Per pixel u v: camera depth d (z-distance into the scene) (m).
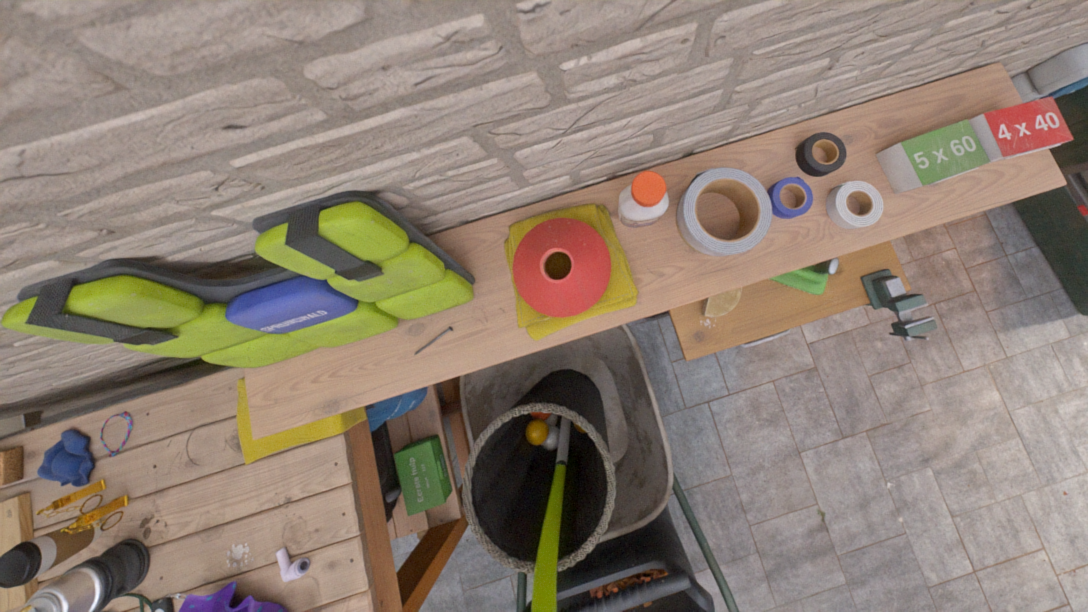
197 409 0.801
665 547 1.087
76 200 0.241
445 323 0.538
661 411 1.715
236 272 0.464
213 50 0.165
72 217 0.253
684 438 1.694
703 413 1.710
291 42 0.173
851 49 0.381
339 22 0.170
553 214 0.533
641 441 1.299
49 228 0.258
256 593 0.739
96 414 0.805
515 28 0.211
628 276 0.517
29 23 0.136
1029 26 0.473
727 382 1.729
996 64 0.581
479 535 0.844
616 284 0.512
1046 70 0.688
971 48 0.490
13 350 0.502
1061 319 1.735
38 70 0.151
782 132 0.572
